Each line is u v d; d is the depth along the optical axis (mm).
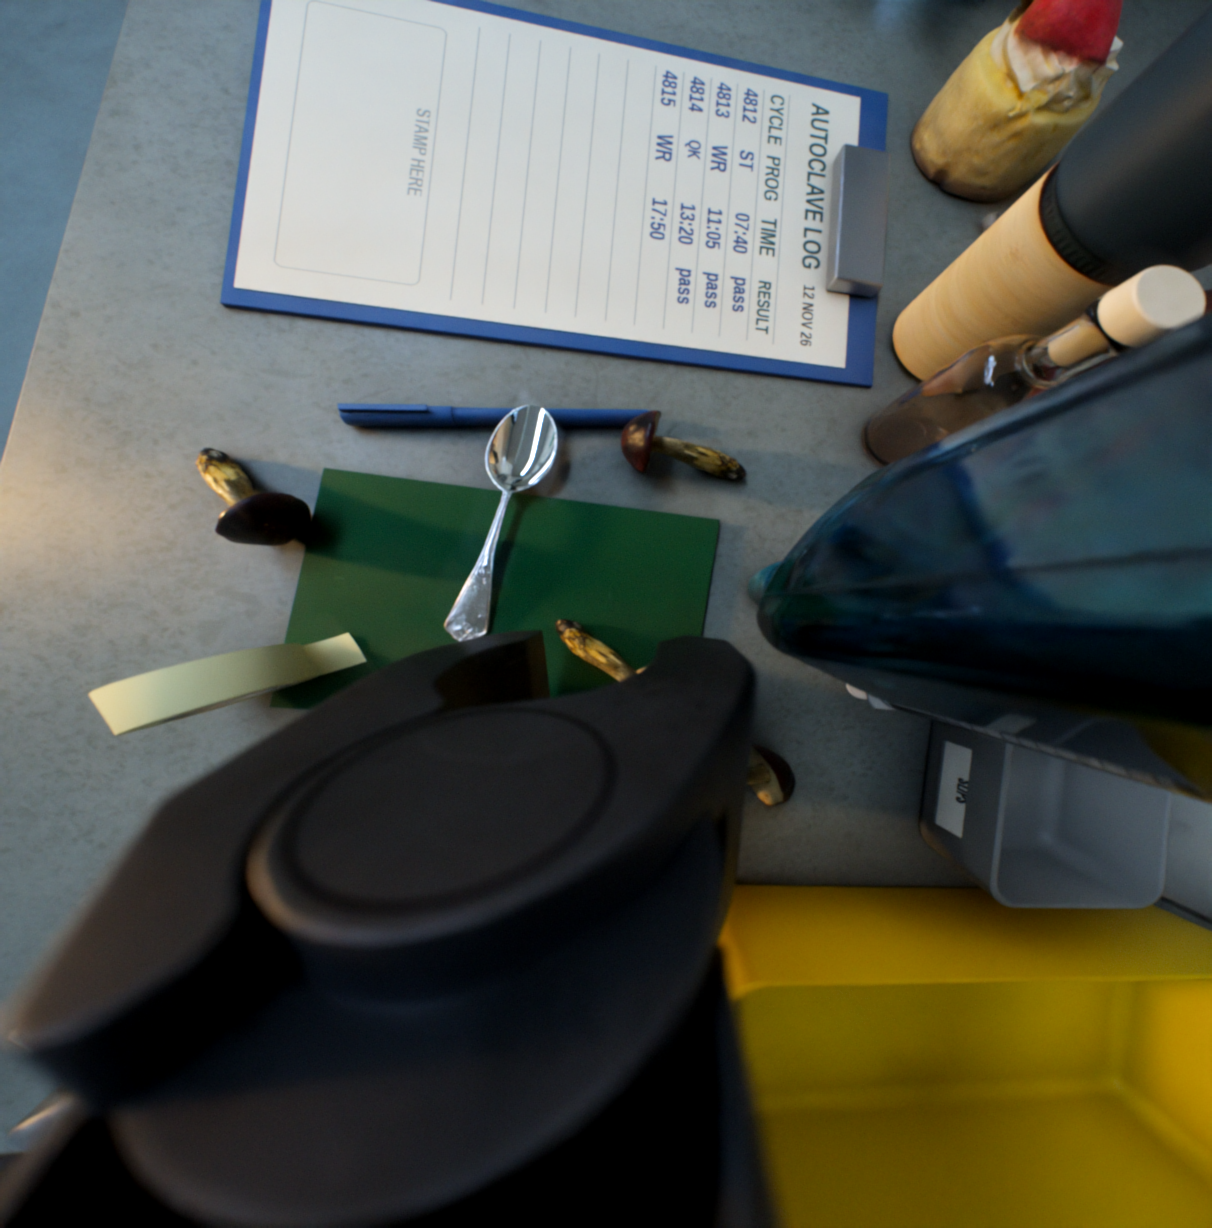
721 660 98
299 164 184
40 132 968
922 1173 175
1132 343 126
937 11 235
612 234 201
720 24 217
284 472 181
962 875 216
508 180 196
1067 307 163
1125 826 193
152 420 175
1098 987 221
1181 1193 177
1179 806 231
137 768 170
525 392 196
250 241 180
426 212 190
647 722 64
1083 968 160
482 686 107
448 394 192
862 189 210
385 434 187
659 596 197
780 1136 183
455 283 190
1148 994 213
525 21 200
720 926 87
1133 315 120
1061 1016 218
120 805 168
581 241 199
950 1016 209
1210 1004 194
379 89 189
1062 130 202
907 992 207
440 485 186
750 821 203
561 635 182
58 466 170
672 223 206
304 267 182
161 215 179
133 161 178
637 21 211
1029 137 203
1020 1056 214
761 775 181
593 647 176
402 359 190
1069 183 137
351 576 180
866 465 218
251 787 50
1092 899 178
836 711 211
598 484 199
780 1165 173
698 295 206
